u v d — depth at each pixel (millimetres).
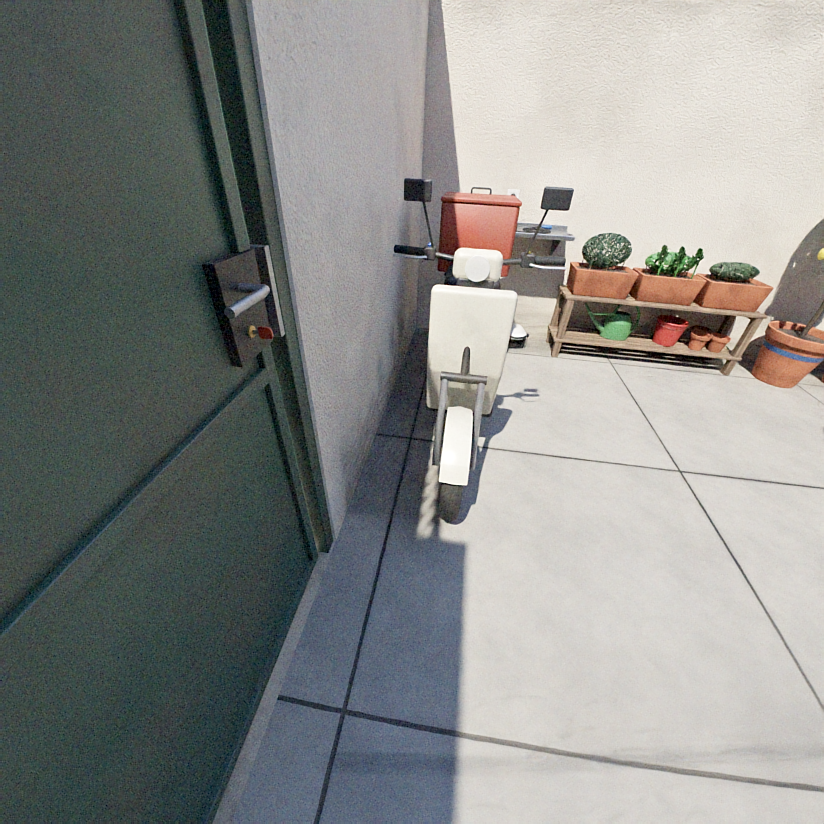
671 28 1925
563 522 1536
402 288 2290
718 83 2025
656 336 2758
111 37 388
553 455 1890
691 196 2372
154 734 584
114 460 467
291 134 727
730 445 2011
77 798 447
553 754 913
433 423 2079
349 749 909
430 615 1201
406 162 1941
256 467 839
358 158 1157
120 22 395
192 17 476
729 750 919
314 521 1263
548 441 1984
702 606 1248
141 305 481
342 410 1315
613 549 1433
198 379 611
